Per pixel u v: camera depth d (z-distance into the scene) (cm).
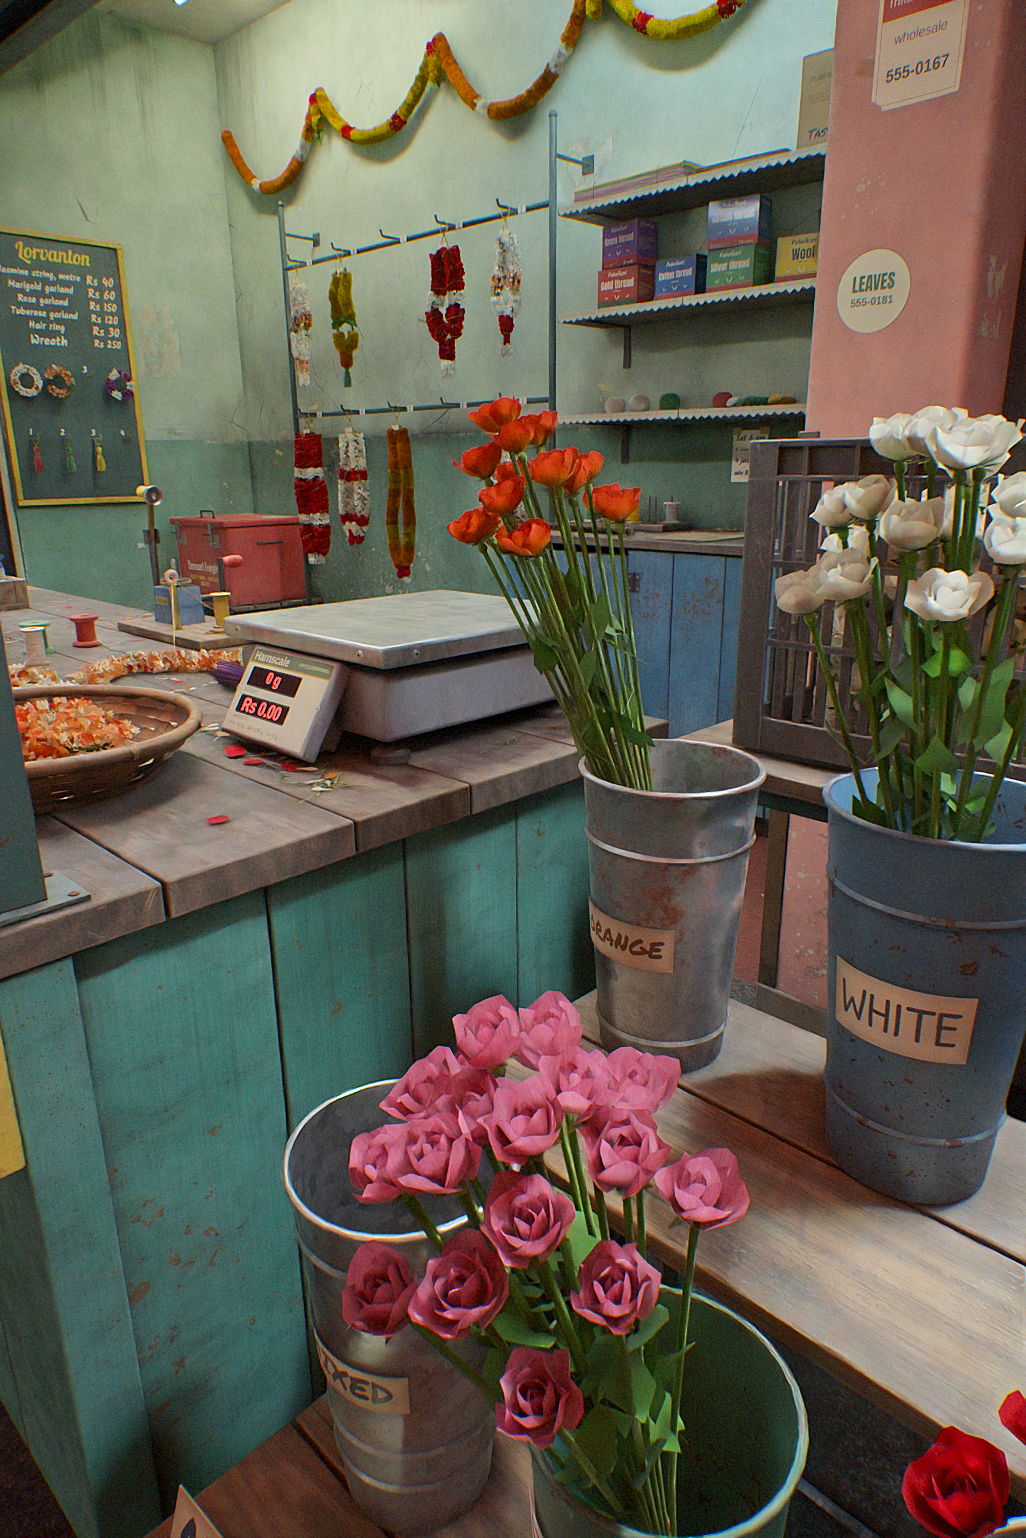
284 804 88.0
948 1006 63.6
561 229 326.4
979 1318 60.9
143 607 466.0
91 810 86.9
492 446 73.6
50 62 392.4
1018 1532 45.2
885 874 63.1
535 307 341.3
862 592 52.7
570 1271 42.5
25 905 67.1
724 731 102.5
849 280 128.2
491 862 100.8
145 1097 77.3
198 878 74.1
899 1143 68.8
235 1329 89.0
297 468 419.5
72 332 417.3
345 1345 65.6
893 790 61.7
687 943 80.1
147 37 416.0
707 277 275.2
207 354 462.9
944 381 122.9
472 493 383.5
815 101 239.8
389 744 100.1
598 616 76.4
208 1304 86.1
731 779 86.7
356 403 420.9
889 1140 69.2
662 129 292.8
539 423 75.0
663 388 312.4
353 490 435.8
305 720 98.0
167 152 431.4
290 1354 94.7
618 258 293.9
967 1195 70.4
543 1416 35.0
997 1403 55.4
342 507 403.7
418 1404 66.4
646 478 324.6
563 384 340.2
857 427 131.9
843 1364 58.3
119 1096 75.6
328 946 87.5
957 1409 55.1
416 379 391.5
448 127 350.9
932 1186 69.3
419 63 353.7
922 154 119.0
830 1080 73.5
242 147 437.1
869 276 126.4
